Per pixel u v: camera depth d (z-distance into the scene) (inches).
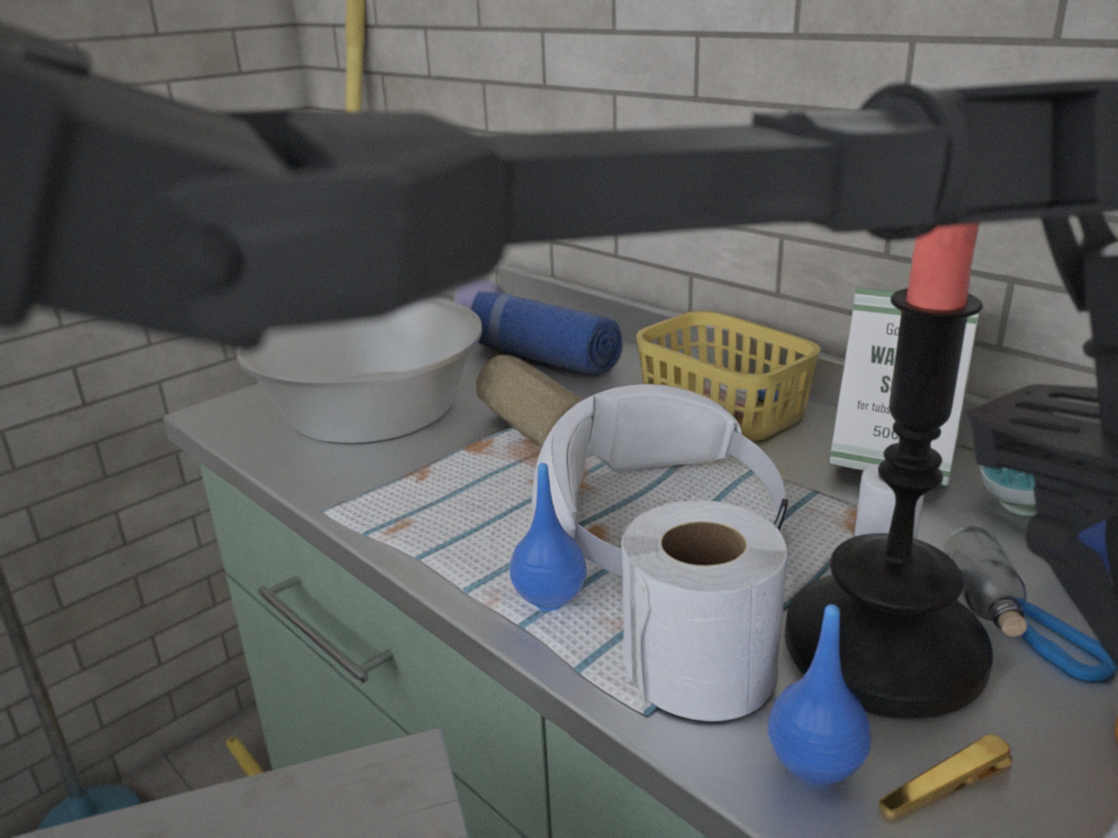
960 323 19.38
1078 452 13.05
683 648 20.96
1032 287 30.49
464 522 29.99
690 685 21.38
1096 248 13.57
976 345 32.53
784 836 18.90
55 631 57.35
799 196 9.35
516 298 41.79
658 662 21.60
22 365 51.57
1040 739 20.99
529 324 40.78
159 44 51.85
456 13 46.32
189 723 66.44
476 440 35.40
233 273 6.28
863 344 30.59
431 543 28.90
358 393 33.36
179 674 64.65
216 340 6.60
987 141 10.49
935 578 22.03
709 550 23.12
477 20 45.39
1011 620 22.88
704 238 39.70
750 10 34.55
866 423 30.73
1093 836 18.64
